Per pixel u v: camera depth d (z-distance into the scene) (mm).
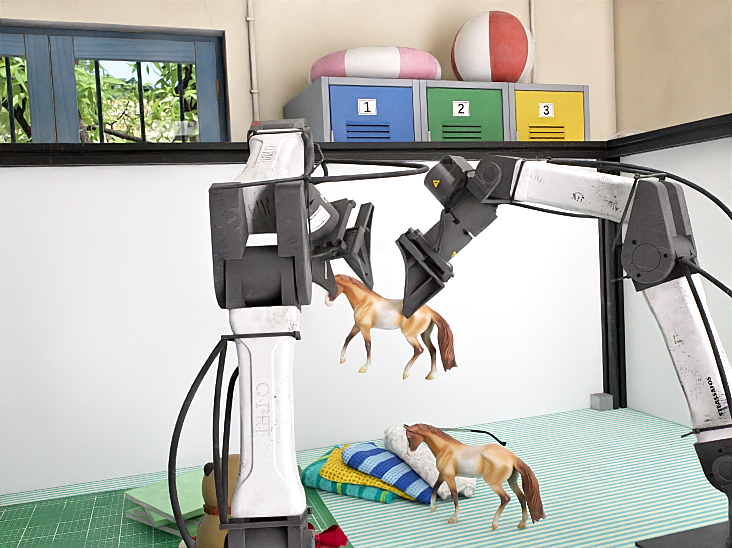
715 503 1127
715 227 1443
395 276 1569
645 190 855
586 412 1712
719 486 834
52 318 1346
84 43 2062
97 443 1380
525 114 2047
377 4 2326
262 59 2202
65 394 1358
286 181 680
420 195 1581
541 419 1669
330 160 929
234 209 679
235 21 2170
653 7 2456
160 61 2146
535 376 1695
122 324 1387
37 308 1337
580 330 1732
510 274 1663
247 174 722
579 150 1676
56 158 1301
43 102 2030
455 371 1626
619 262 1714
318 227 969
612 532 1040
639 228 863
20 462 1337
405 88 1915
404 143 1522
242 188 702
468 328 1633
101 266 1370
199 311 1434
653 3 2455
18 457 1335
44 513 1219
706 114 2272
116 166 1373
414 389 1594
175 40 2178
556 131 2081
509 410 1676
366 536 1067
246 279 683
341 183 1521
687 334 855
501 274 1655
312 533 666
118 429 1392
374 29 2326
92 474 1379
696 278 877
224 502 645
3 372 1322
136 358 1398
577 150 1674
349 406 1546
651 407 1656
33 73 2019
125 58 2102
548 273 1697
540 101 2063
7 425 1327
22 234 1324
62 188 1343
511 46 2082
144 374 1404
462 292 1624
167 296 1413
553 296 1703
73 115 2059
